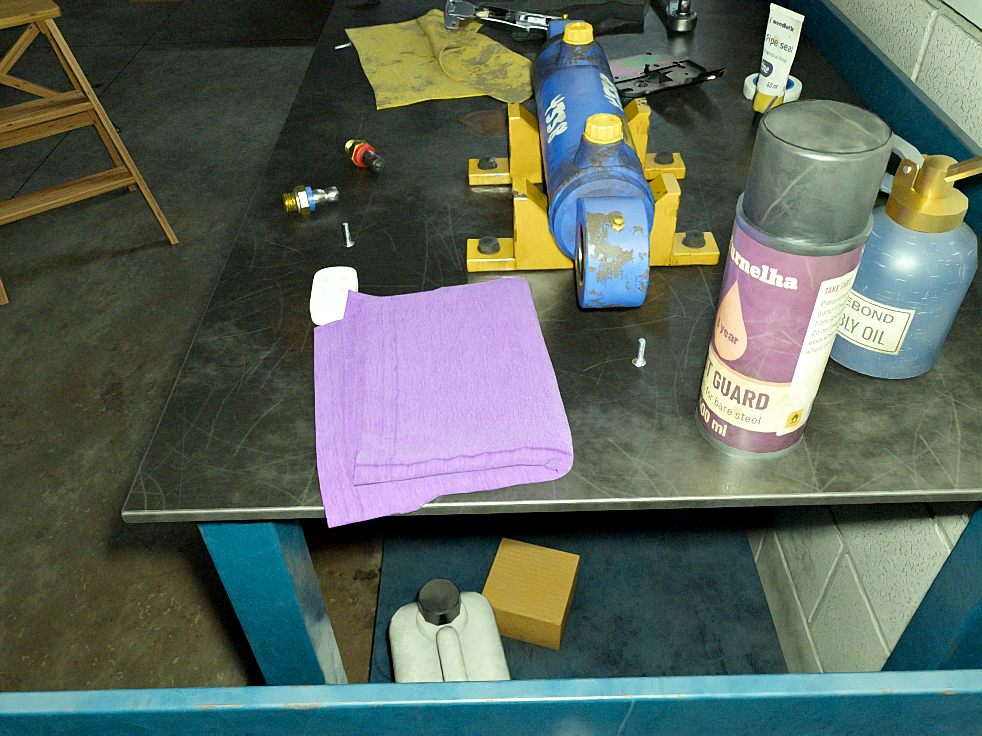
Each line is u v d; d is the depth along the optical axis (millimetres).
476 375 518
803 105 389
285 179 763
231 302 618
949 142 692
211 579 1491
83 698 435
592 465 483
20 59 3535
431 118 855
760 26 1034
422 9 1122
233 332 590
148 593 1472
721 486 468
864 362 530
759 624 1171
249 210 721
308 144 817
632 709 433
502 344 538
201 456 498
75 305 2148
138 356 1981
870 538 956
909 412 509
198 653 1379
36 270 2280
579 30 679
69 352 2000
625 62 931
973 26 731
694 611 1189
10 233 2435
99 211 2519
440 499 467
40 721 435
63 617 1439
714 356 463
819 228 377
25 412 1842
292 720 438
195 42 3632
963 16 746
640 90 879
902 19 848
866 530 966
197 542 1555
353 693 433
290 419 520
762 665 1123
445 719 439
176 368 1943
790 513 1220
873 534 948
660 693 428
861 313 512
